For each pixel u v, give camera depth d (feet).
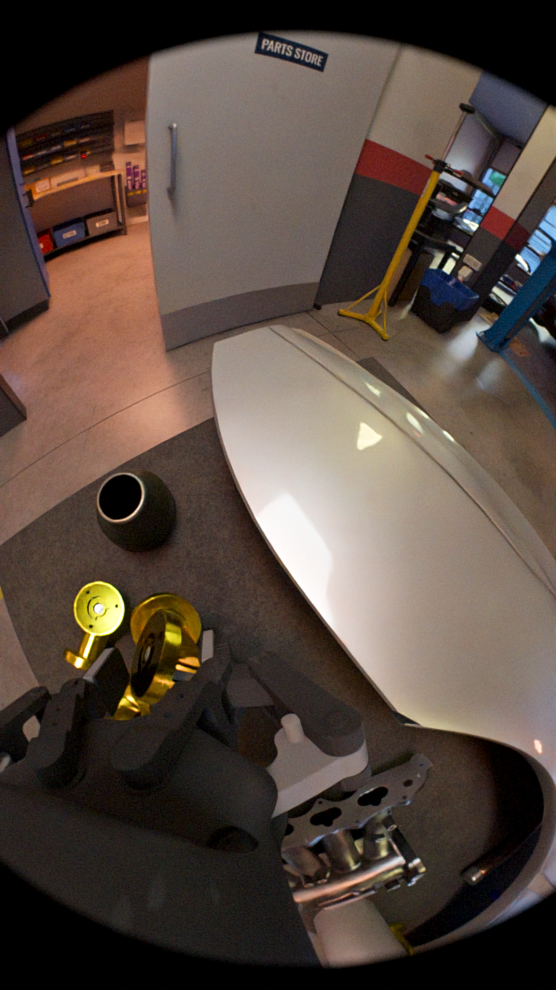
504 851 0.459
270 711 0.287
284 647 0.901
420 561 0.613
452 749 0.813
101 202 5.805
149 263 6.063
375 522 0.639
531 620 0.586
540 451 6.023
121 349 4.514
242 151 1.926
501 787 0.725
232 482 1.094
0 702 1.916
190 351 4.755
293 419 0.739
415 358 6.059
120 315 4.916
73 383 4.028
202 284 3.824
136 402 4.119
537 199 2.967
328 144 2.169
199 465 1.093
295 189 2.867
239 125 1.512
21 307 4.058
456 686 0.478
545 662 0.540
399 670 0.492
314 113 1.568
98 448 3.693
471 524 0.671
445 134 2.152
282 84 1.011
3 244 2.420
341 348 5.565
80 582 0.826
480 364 6.908
